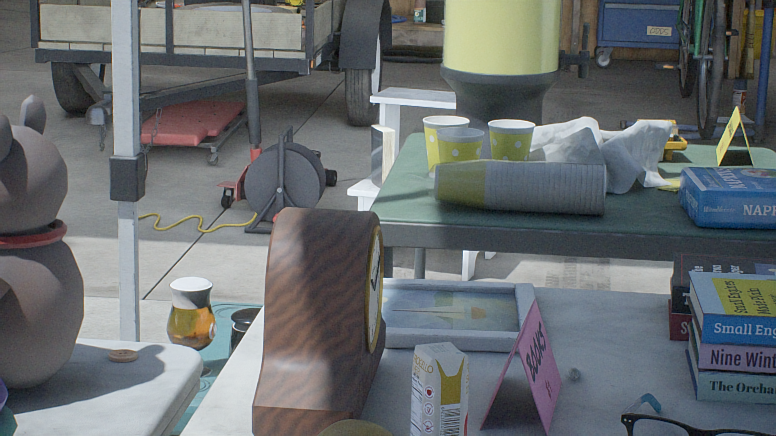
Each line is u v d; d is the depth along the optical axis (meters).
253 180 4.960
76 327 1.465
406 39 8.689
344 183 5.725
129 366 1.559
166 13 5.940
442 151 2.446
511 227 2.274
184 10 5.935
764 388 1.492
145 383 1.512
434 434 1.302
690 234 2.247
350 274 1.365
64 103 6.845
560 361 1.605
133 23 2.088
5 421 1.287
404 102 4.615
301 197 4.955
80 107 6.878
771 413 1.473
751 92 8.043
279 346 1.376
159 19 5.955
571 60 2.709
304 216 1.411
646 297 1.838
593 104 7.562
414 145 2.831
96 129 6.634
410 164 2.667
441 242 2.288
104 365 1.560
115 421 1.414
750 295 1.543
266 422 1.340
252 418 1.343
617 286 4.490
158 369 1.553
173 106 6.616
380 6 6.620
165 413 1.450
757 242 2.234
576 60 2.708
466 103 2.704
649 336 1.693
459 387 1.299
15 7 11.004
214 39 5.949
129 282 2.177
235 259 4.675
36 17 6.019
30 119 1.459
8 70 8.171
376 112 6.893
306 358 1.373
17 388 1.464
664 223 2.298
